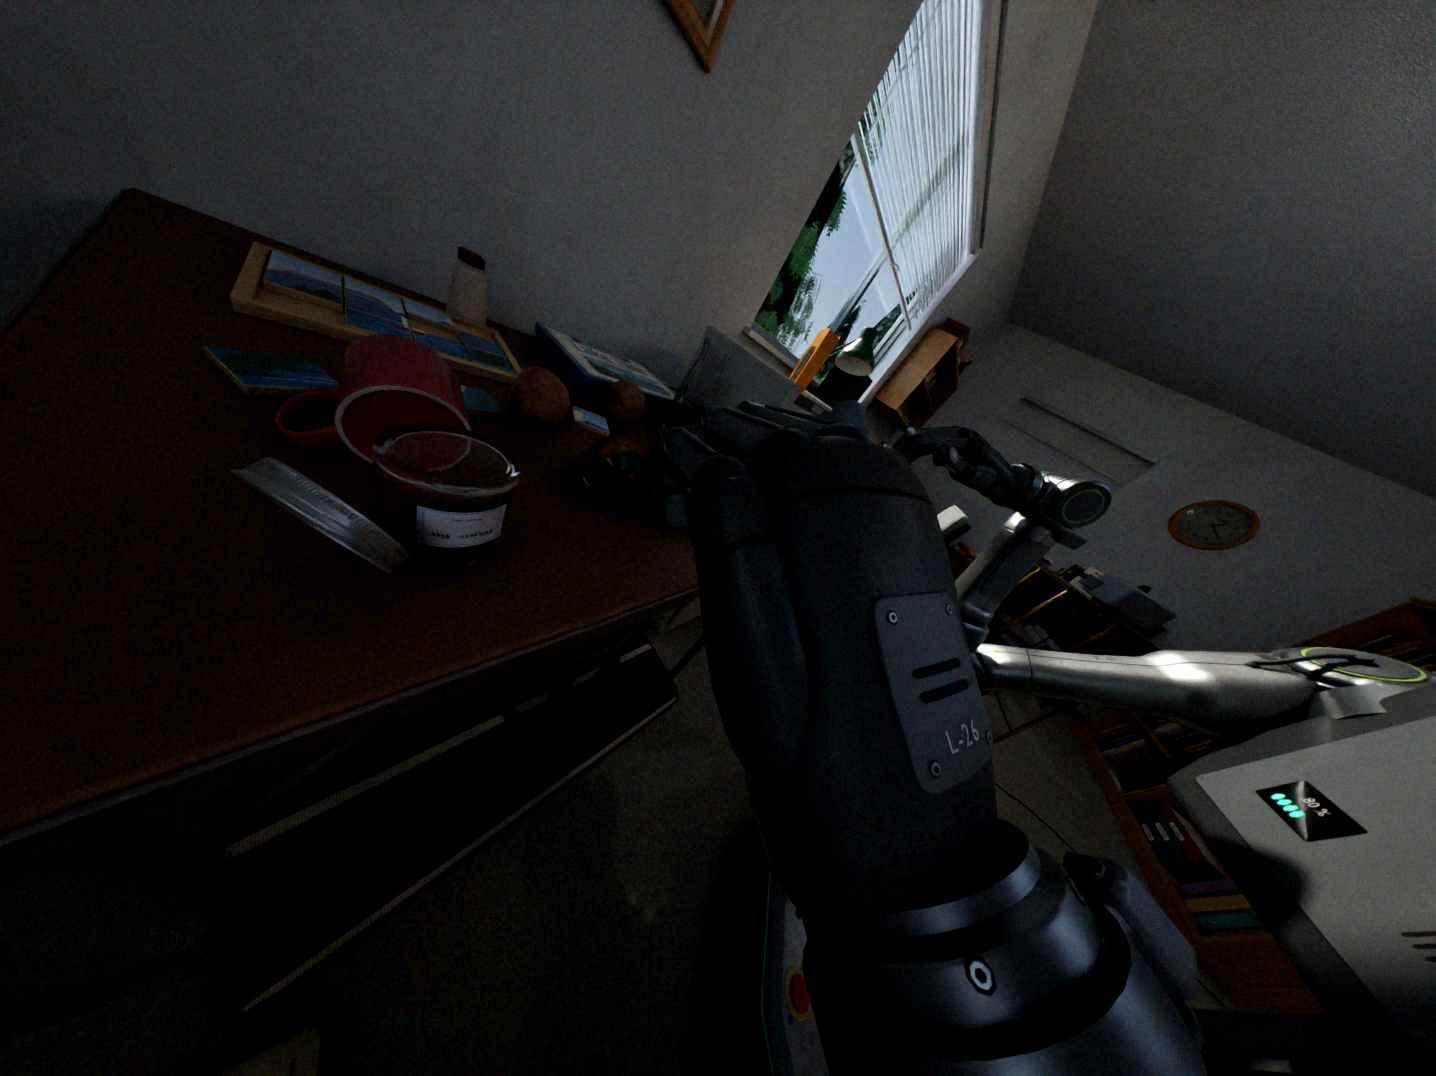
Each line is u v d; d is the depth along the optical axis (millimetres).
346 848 501
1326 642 1834
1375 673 358
